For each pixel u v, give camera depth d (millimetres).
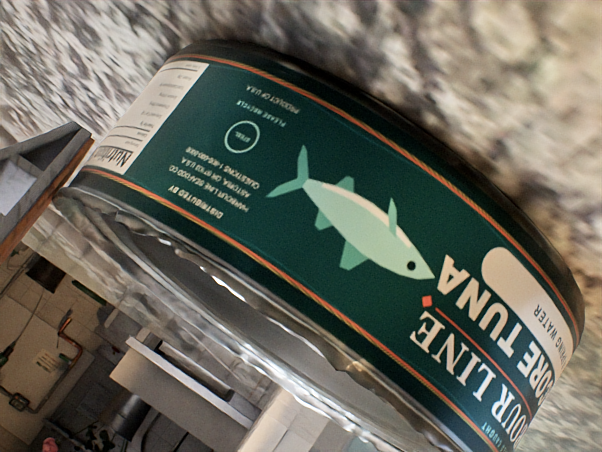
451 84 111
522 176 121
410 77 116
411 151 124
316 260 119
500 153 119
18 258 6334
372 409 165
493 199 126
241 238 121
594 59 89
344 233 120
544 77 97
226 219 122
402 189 122
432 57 108
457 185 124
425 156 124
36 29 208
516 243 127
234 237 121
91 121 259
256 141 125
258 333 173
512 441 140
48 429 6146
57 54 216
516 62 98
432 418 124
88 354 6250
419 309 121
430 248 122
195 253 120
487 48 99
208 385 4582
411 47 109
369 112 125
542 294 132
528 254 129
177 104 136
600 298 141
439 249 123
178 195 125
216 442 3905
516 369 132
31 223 152
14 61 252
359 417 182
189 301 191
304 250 120
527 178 120
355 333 119
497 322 127
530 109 105
